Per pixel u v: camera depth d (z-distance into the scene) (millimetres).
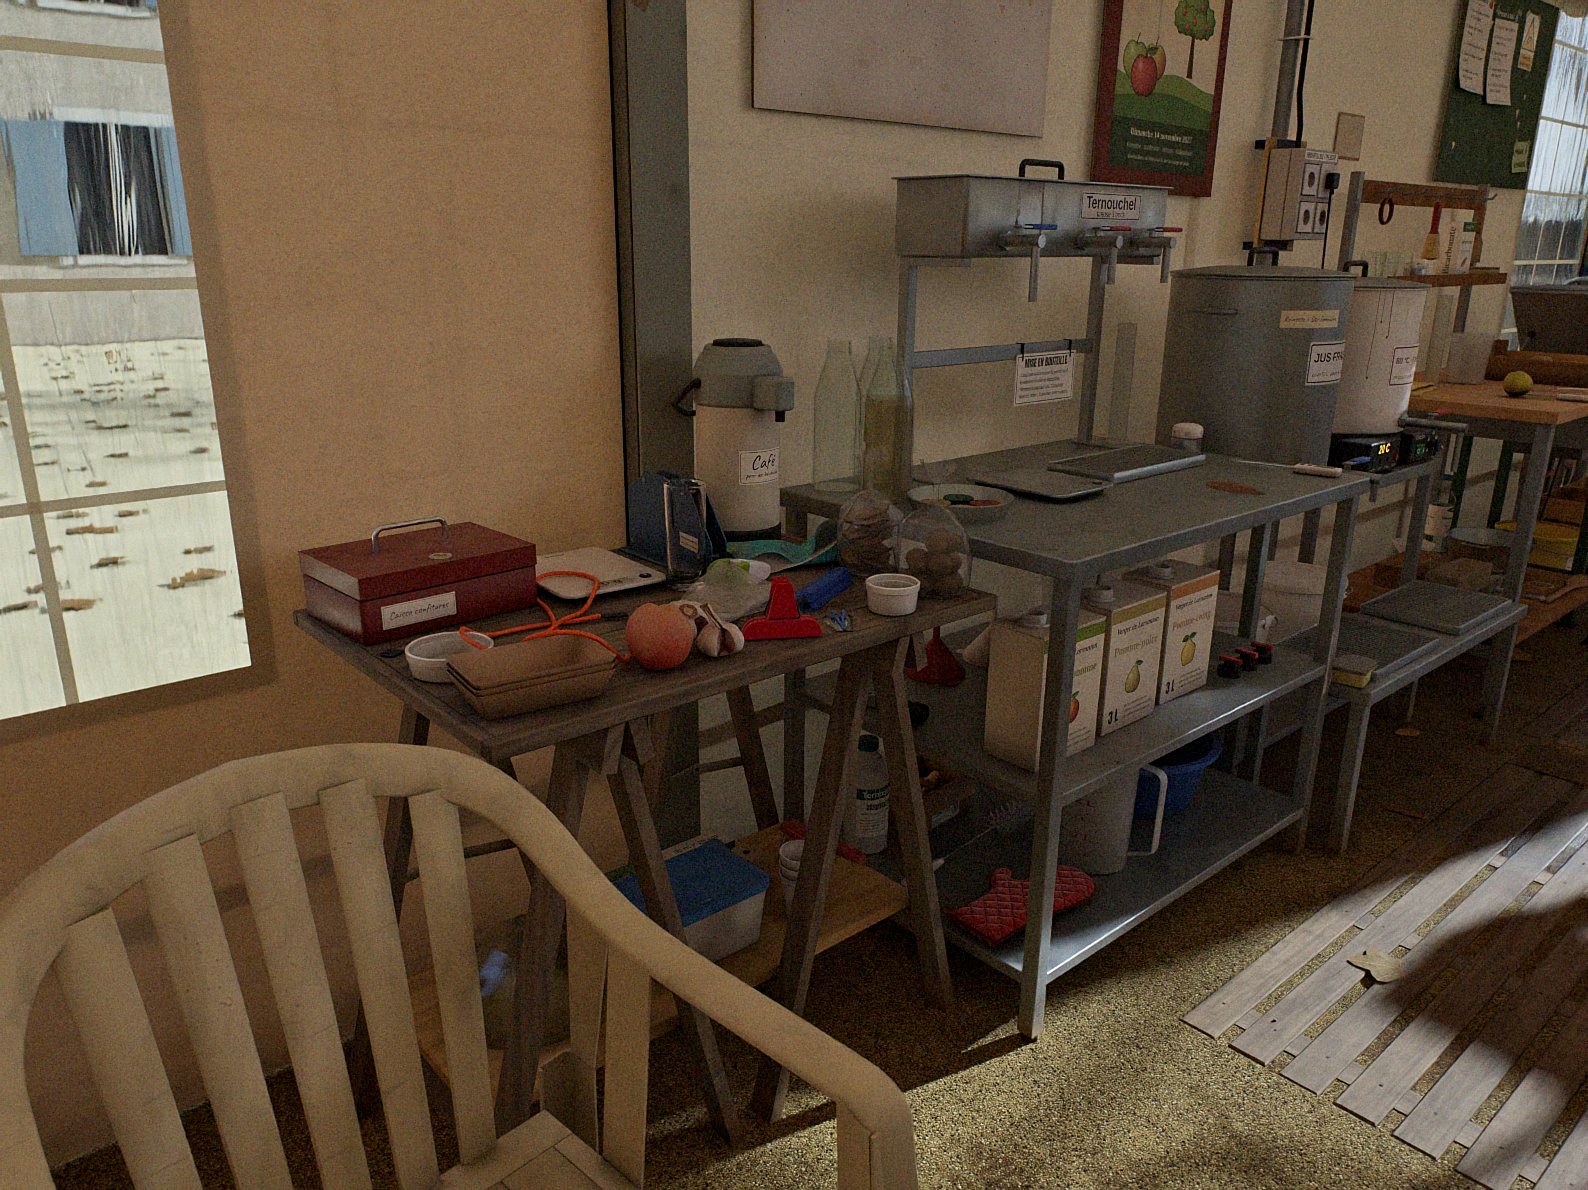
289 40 1475
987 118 2325
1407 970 2063
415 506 1735
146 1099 863
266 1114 932
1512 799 2724
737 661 1386
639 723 1285
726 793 2305
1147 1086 1776
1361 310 2703
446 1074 1479
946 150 2299
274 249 1518
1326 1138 1676
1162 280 2224
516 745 1173
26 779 1467
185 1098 1704
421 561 1473
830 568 1781
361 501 1677
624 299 1863
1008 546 1689
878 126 2170
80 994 831
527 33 1678
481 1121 1074
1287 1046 1875
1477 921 2219
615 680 1323
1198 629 2126
